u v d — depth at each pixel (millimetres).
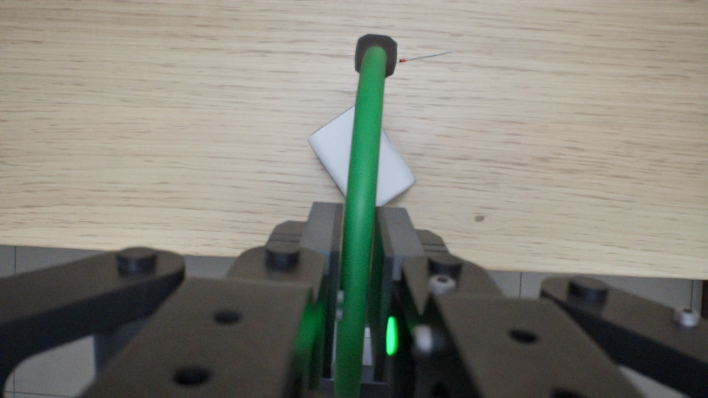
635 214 303
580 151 303
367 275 111
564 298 66
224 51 307
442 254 75
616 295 68
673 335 57
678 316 61
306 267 70
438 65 304
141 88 310
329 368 85
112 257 68
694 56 299
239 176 309
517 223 305
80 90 311
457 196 306
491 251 306
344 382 124
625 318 61
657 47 300
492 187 305
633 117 301
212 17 307
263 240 310
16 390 1247
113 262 67
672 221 303
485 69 303
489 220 306
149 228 312
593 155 303
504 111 304
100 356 64
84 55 310
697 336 58
